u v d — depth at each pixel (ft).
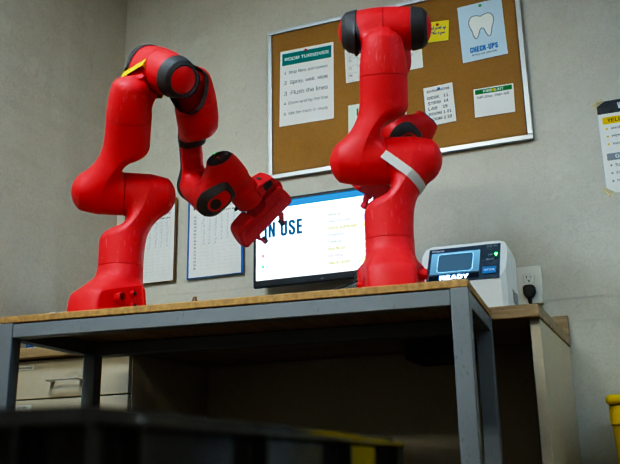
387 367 8.454
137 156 6.896
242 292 9.784
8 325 6.398
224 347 7.070
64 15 10.280
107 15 11.129
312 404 8.657
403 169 6.284
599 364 8.104
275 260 9.370
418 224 9.170
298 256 9.273
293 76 10.213
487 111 9.141
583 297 8.317
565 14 9.136
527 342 7.864
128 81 6.733
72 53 10.331
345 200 9.228
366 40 6.391
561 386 7.278
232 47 10.734
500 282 7.016
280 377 8.868
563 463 6.783
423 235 9.116
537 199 8.740
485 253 7.277
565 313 8.344
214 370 9.186
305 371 8.778
